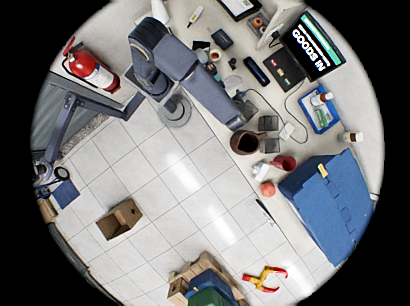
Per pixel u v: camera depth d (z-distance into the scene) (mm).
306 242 902
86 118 1593
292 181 775
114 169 1728
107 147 1712
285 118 853
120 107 1654
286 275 1853
